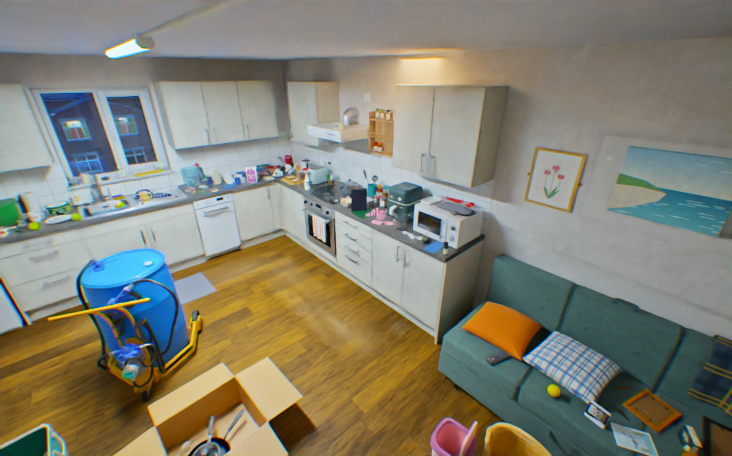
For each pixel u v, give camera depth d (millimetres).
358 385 2433
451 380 2475
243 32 1398
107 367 2217
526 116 2251
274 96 4469
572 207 2198
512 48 2191
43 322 3040
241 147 4375
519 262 2484
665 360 1872
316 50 2425
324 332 2932
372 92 3285
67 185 3290
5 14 990
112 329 2121
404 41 1754
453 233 2497
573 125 2056
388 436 2090
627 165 1876
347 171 3972
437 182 2986
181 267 3858
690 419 1759
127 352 2119
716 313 1803
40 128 2929
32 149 2825
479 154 2299
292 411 2243
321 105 3576
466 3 819
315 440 2066
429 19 1057
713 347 1711
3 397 2334
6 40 1764
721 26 1188
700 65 1584
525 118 2260
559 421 1805
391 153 3217
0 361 2627
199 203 3687
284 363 2616
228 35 1507
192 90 3506
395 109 2695
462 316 3008
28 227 2880
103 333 2272
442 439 1951
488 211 2677
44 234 2879
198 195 3653
